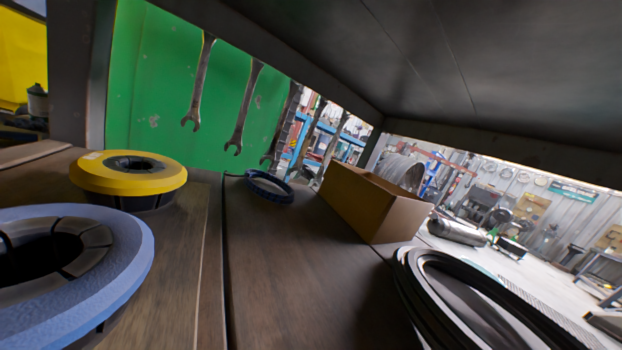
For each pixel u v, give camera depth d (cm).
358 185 33.2
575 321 126.6
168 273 11.2
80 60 19.4
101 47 21.2
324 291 16.6
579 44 11.5
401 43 22.4
